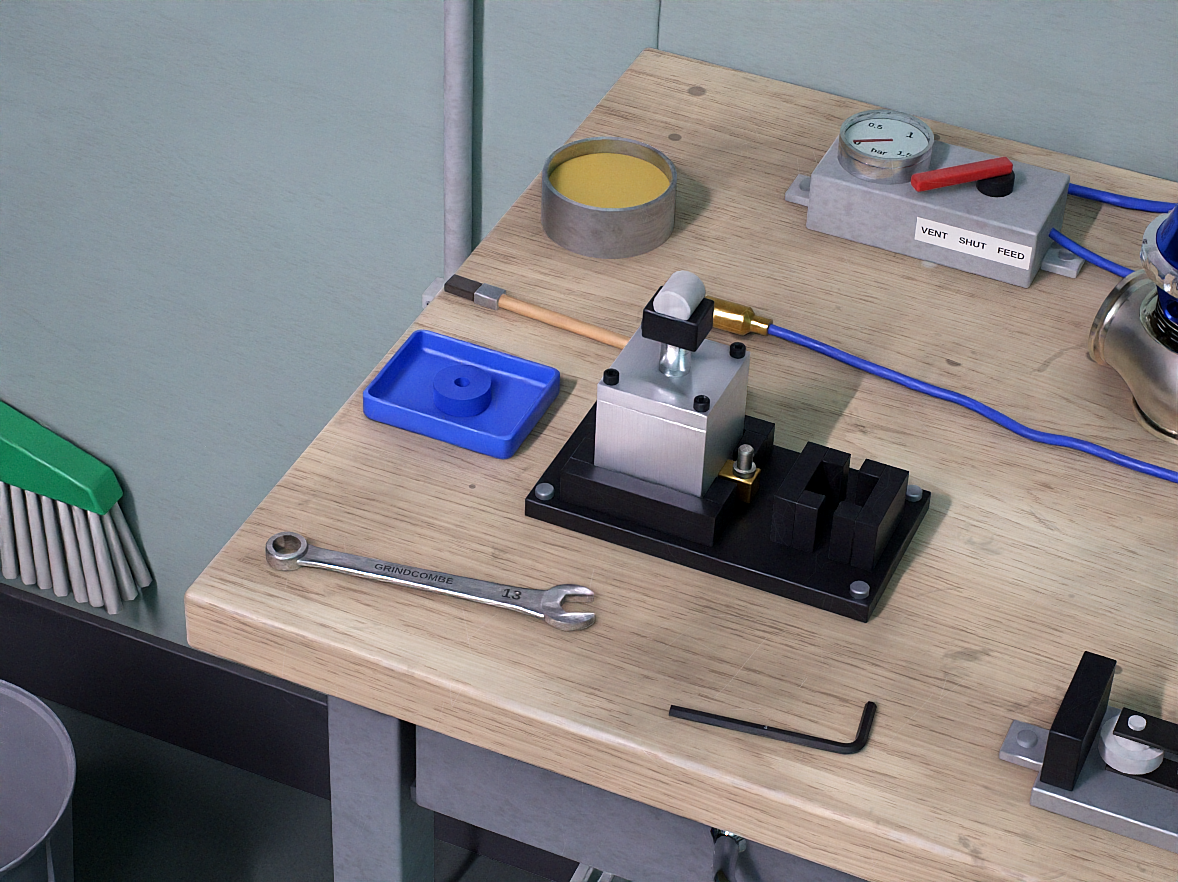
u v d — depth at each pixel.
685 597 1.387
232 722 2.419
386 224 2.023
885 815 1.275
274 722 2.395
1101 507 1.454
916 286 1.605
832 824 1.278
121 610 2.413
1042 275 1.618
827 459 1.411
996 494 1.459
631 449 1.402
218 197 2.077
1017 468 1.477
